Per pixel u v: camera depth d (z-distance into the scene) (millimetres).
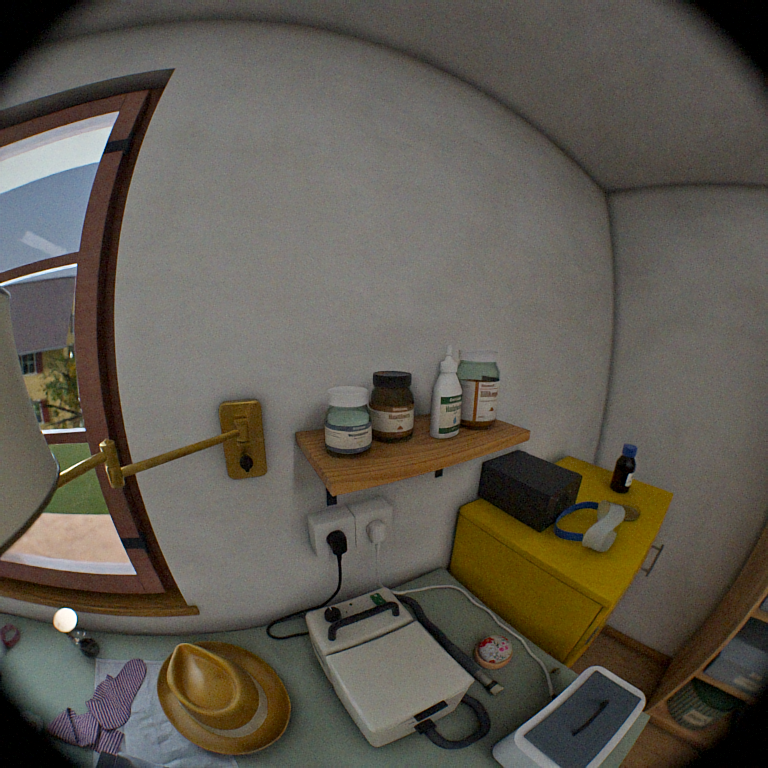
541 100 530
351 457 404
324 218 455
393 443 458
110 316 357
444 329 613
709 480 670
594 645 902
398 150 490
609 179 852
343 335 510
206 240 373
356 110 431
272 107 359
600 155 710
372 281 518
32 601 184
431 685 274
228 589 468
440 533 723
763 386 451
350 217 476
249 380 445
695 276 697
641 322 970
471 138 569
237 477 438
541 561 488
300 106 381
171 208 332
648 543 443
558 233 784
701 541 641
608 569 412
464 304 629
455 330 628
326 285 480
